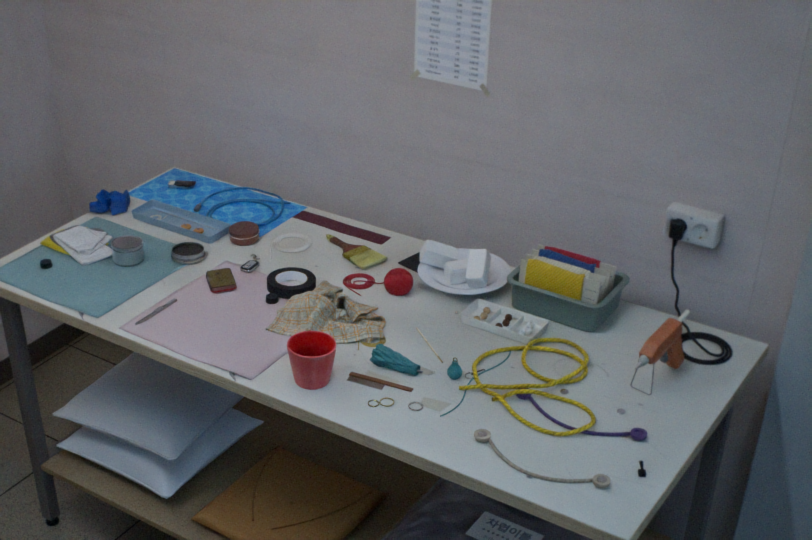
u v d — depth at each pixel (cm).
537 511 220.3
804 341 259.5
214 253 304.8
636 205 279.3
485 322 268.5
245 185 354.4
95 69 368.9
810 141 247.1
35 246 310.9
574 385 251.2
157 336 271.6
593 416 239.9
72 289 290.8
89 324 277.8
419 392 250.5
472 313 275.9
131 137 374.3
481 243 312.3
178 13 336.6
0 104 369.0
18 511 353.7
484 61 284.8
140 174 380.4
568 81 274.1
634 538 212.9
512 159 293.8
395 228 327.5
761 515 288.9
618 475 225.8
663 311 289.1
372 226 315.1
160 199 332.1
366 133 317.3
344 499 310.7
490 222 307.2
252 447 337.6
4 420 392.7
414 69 298.0
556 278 268.1
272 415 350.2
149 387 321.6
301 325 271.4
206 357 263.5
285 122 332.6
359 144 320.6
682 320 248.0
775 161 253.8
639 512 216.8
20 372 315.0
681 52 254.5
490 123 292.5
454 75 291.8
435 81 296.1
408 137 309.6
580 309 265.9
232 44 330.2
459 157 303.1
